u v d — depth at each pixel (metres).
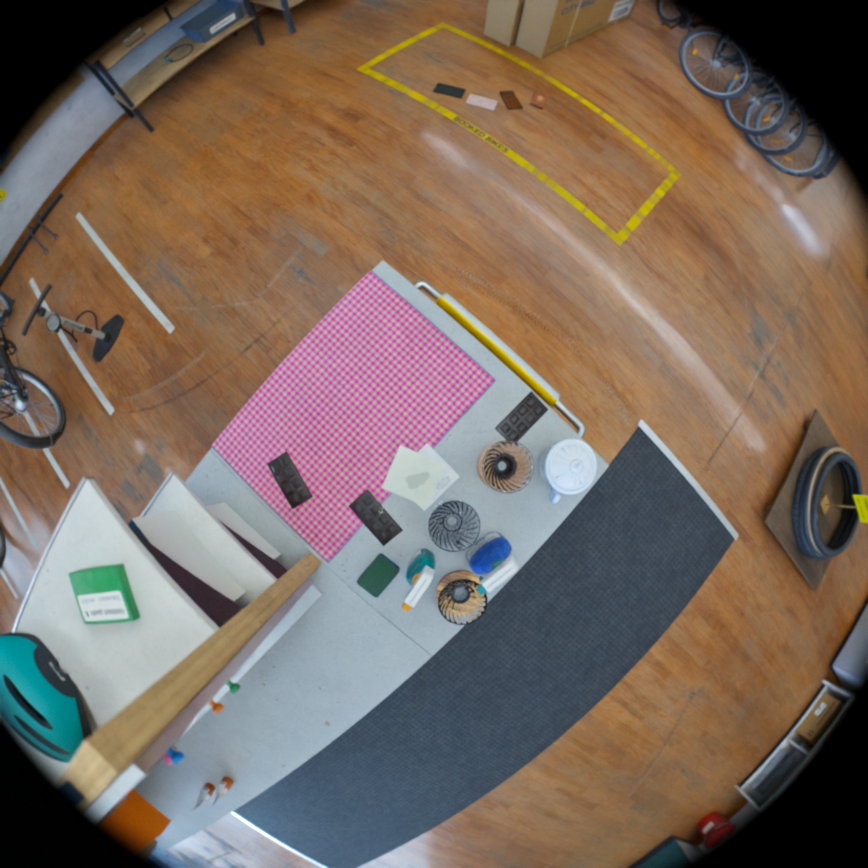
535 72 2.104
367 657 1.114
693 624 1.976
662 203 2.066
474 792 1.938
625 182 2.070
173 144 2.090
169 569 0.614
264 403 1.139
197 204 2.069
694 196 2.070
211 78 2.115
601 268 2.048
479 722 1.958
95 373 2.034
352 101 2.093
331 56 2.113
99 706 0.539
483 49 2.113
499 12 1.833
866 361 2.034
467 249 2.051
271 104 2.096
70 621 0.545
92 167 2.094
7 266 2.030
